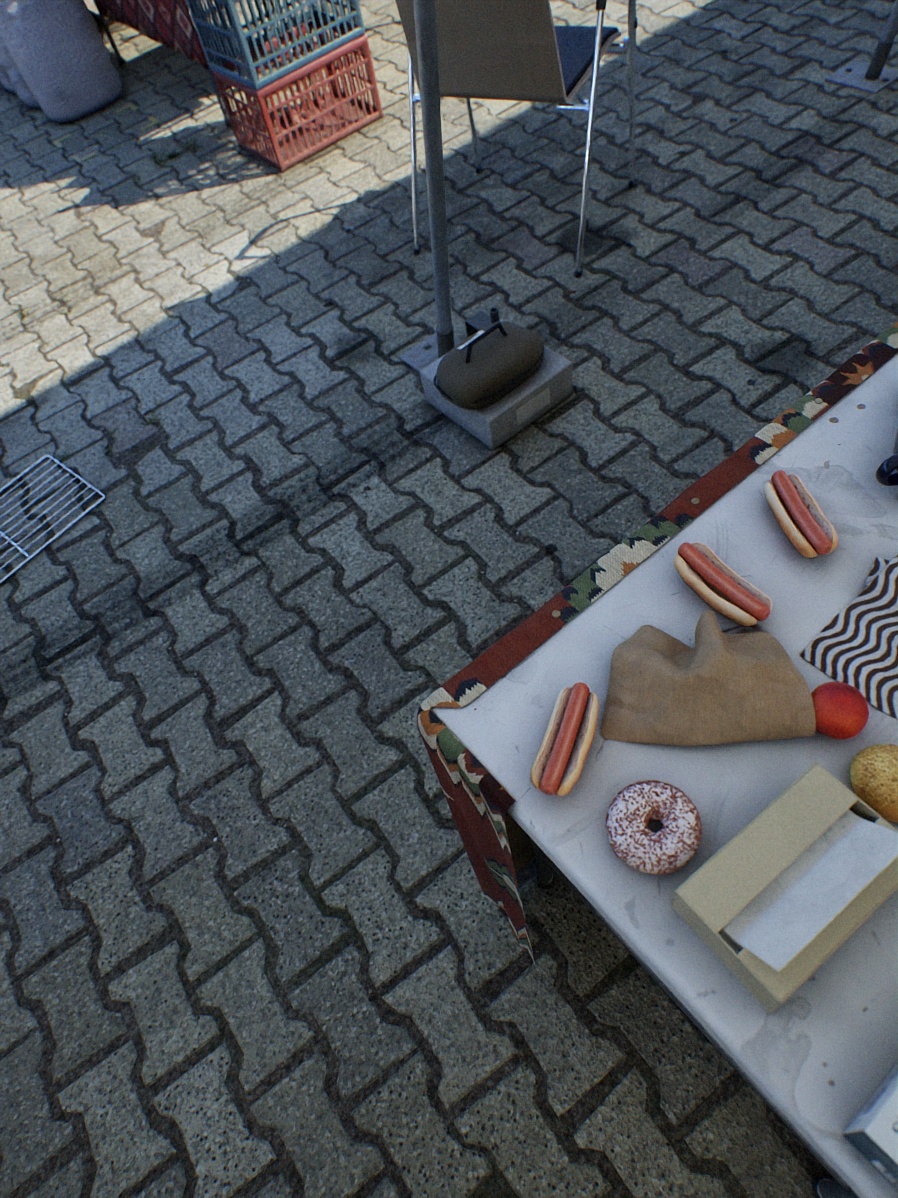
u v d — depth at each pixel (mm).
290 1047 1427
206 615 2010
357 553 2045
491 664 935
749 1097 1280
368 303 2642
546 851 823
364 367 2459
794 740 831
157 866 1657
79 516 2271
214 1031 1461
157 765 1794
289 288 2766
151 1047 1463
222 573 2080
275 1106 1379
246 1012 1471
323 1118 1357
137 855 1680
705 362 2233
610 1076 1328
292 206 3077
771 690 813
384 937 1506
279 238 2960
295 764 1738
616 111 3090
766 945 674
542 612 964
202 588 2066
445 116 3285
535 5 2022
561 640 942
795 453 1043
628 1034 1355
